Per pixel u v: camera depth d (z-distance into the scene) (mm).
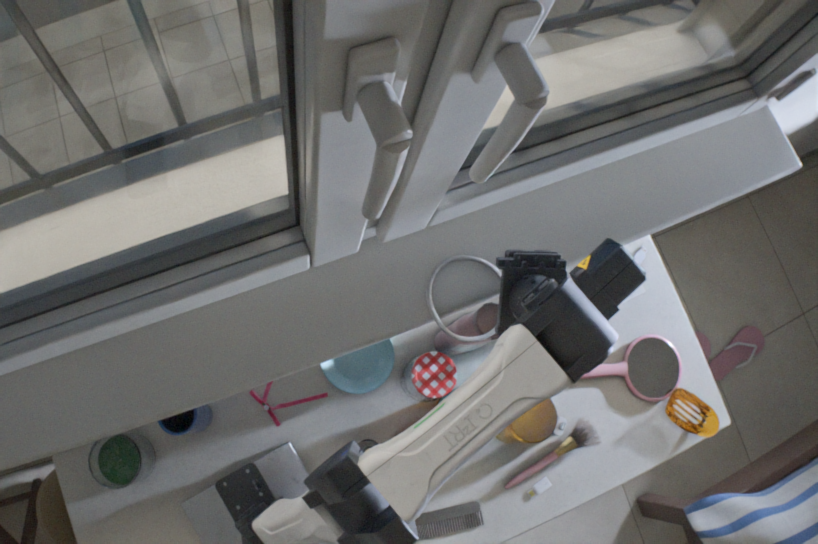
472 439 470
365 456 491
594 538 1549
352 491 468
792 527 1072
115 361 713
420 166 510
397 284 749
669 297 987
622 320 974
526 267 648
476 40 337
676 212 786
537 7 310
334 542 567
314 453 905
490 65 351
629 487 1591
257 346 723
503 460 906
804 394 1670
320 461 901
